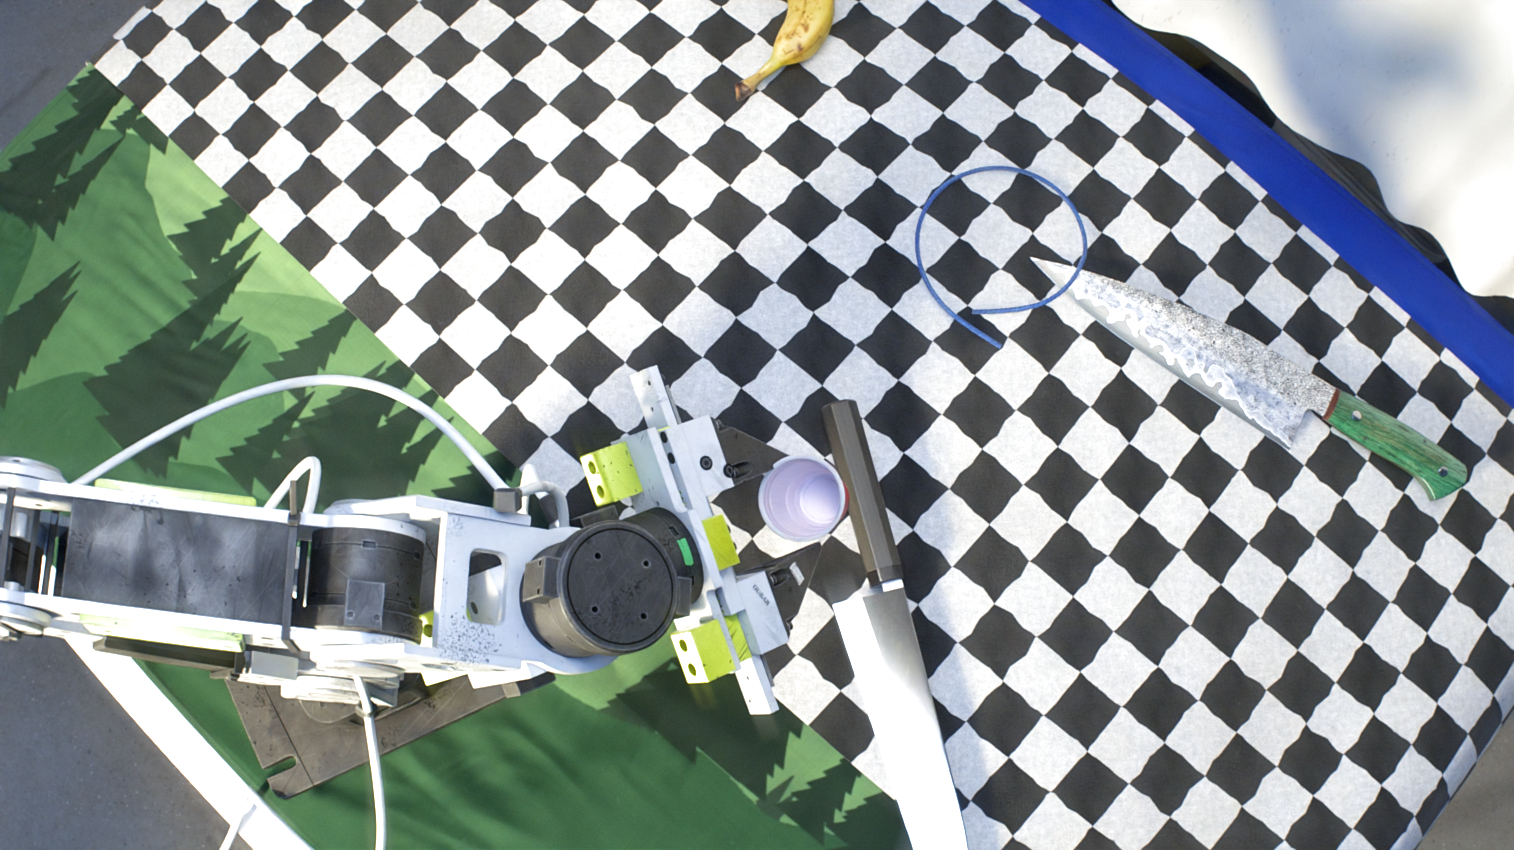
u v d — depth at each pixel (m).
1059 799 0.951
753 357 1.042
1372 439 1.006
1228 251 1.069
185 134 1.099
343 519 0.685
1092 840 0.943
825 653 0.981
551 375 1.038
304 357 1.045
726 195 1.079
